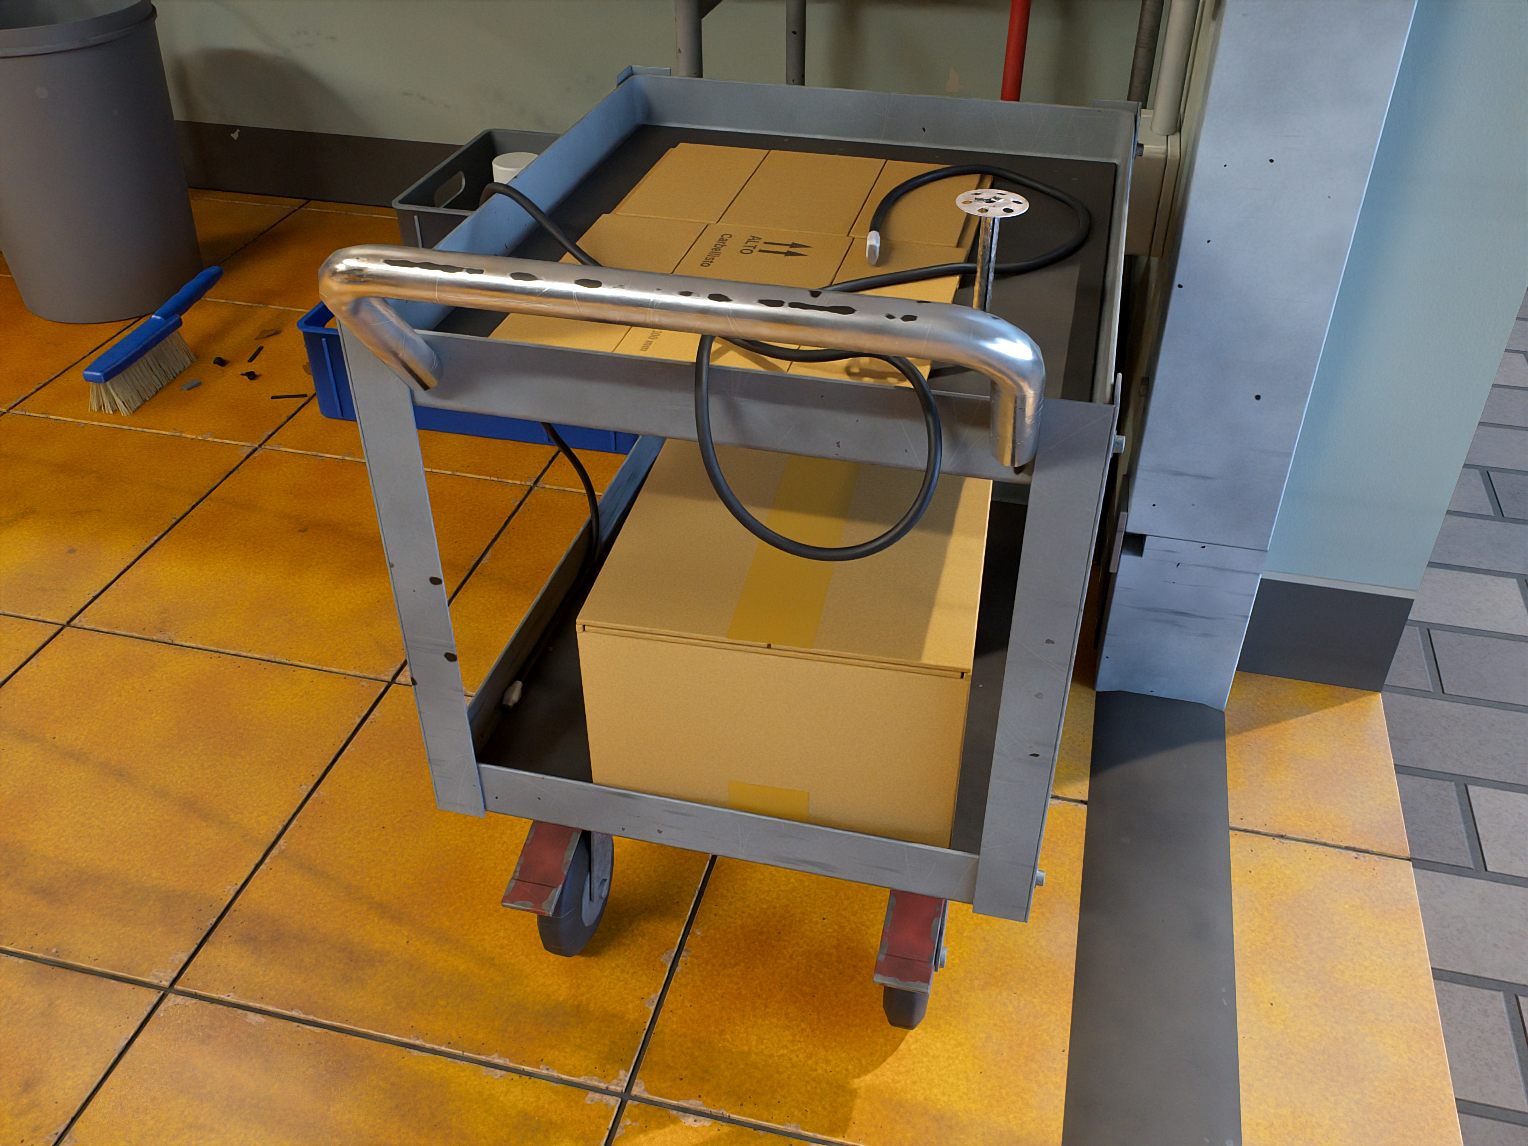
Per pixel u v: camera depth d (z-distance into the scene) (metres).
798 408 0.622
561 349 0.635
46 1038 0.897
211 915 0.980
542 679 0.943
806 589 0.763
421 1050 0.893
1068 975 0.938
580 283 0.520
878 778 0.766
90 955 0.951
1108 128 0.938
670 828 0.815
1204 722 1.140
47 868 1.017
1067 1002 0.920
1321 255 0.916
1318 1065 0.880
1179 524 1.063
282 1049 0.890
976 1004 0.918
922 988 0.793
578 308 0.524
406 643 0.774
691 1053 0.888
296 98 2.049
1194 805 1.061
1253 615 1.166
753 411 0.628
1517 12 0.857
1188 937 0.957
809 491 0.846
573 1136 0.840
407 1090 0.866
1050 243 0.826
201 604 1.283
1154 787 1.077
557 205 0.884
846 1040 0.896
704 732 0.772
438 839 1.040
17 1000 0.921
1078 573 0.633
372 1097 0.862
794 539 0.803
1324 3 0.828
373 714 1.157
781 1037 0.897
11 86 1.574
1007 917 0.783
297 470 1.479
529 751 0.884
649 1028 0.907
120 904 0.989
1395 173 0.930
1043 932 0.968
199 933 0.967
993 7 1.730
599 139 0.947
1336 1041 0.895
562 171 0.890
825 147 0.970
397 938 0.964
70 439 1.534
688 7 1.240
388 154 2.065
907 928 0.819
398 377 0.664
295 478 1.466
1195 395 0.997
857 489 0.848
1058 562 0.632
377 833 1.045
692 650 0.737
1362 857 1.026
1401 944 0.959
